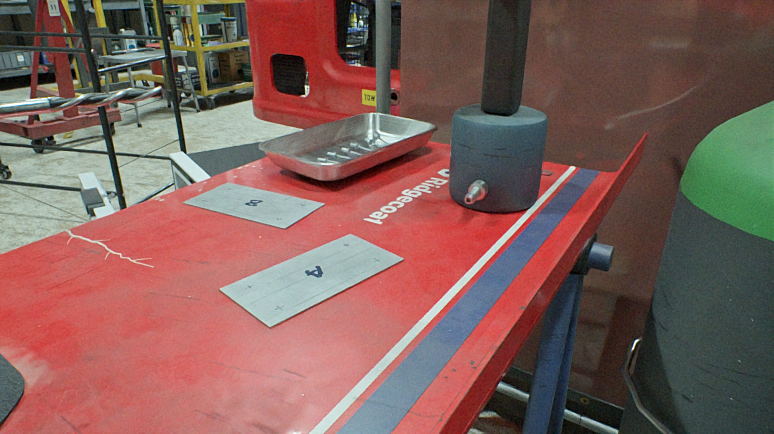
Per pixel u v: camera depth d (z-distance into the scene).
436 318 0.413
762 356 0.371
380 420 0.317
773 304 0.357
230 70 4.949
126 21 6.709
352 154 0.763
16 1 5.118
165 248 0.518
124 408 0.326
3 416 0.315
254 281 0.459
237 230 0.556
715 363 0.399
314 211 0.601
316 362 0.366
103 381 0.348
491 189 0.583
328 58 2.205
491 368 0.282
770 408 0.379
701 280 0.399
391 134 0.849
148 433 0.308
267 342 0.385
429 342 0.385
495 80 0.568
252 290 0.446
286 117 2.425
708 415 0.414
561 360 0.602
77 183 2.928
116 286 0.455
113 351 0.376
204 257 0.502
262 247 0.521
